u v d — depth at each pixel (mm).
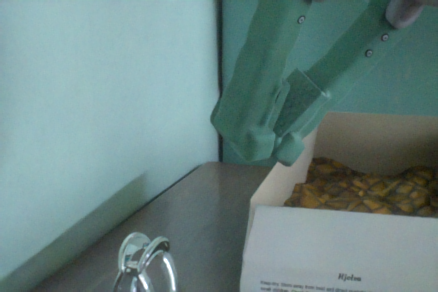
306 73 520
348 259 540
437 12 855
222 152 965
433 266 529
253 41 474
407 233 532
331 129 757
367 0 512
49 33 649
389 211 662
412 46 869
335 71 513
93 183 722
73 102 685
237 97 487
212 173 870
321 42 895
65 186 685
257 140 492
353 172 759
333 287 543
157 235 727
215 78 931
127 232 733
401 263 533
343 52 514
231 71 929
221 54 941
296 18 462
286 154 510
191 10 865
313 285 546
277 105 493
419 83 874
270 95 488
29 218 645
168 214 770
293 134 512
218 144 953
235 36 920
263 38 467
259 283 554
